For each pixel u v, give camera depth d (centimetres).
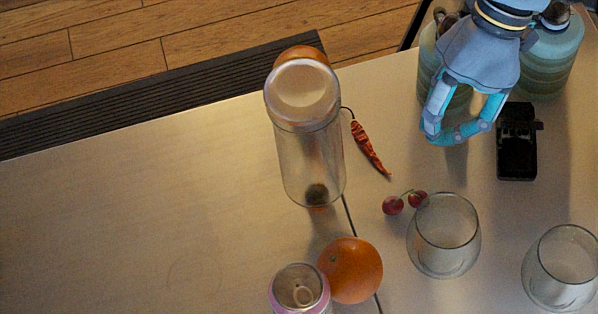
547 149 110.1
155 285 105.3
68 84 229.4
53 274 106.9
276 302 91.0
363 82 116.8
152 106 223.9
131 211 110.2
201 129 115.1
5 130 223.4
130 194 111.3
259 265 105.5
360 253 97.4
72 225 109.9
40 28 238.8
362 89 116.3
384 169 109.8
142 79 228.2
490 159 110.0
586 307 100.2
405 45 196.7
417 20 199.7
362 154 111.7
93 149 114.9
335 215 107.9
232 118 115.6
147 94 225.4
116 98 225.5
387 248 105.4
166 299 104.3
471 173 109.3
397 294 102.6
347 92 116.2
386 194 108.8
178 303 104.0
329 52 228.2
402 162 110.7
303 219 108.0
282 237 107.0
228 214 109.0
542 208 106.4
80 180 112.8
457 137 98.9
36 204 111.6
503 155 108.2
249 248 106.7
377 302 102.7
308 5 235.9
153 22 237.0
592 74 114.8
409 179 109.5
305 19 233.8
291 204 109.1
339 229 107.0
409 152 111.3
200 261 106.3
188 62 229.9
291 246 106.4
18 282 106.7
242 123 115.1
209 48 231.6
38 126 223.3
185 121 115.9
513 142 110.7
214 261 106.2
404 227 106.5
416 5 233.3
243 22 234.8
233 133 114.5
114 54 232.9
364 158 111.4
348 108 114.4
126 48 233.6
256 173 111.5
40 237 109.4
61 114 224.4
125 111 223.5
